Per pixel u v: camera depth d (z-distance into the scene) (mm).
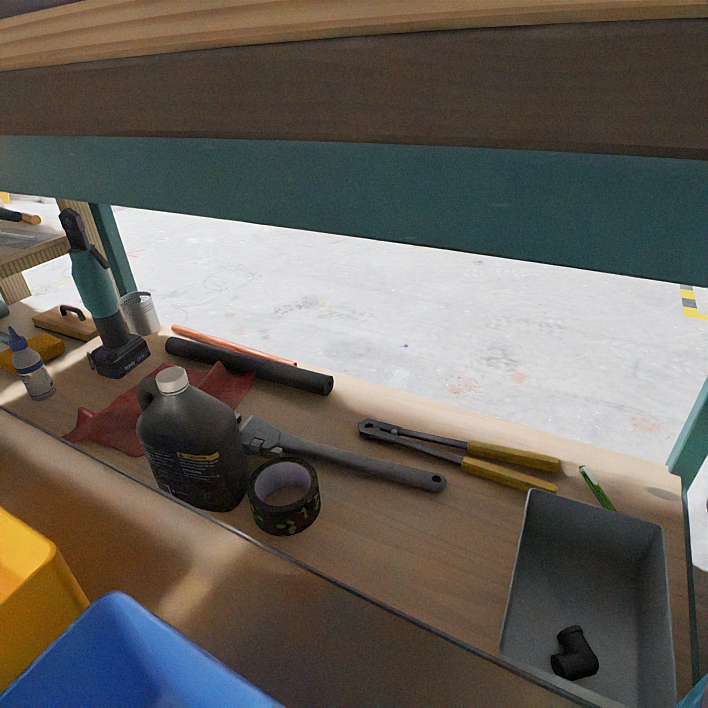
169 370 667
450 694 267
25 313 1612
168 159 278
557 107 147
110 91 235
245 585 331
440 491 759
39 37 240
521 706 260
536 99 148
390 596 619
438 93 162
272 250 2388
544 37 139
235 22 184
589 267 193
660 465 785
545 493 632
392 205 223
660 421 1185
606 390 1303
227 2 181
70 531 376
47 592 236
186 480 714
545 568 636
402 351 1525
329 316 1753
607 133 144
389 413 937
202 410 669
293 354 1540
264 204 260
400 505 745
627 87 135
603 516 608
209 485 706
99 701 226
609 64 134
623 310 1689
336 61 173
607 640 552
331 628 303
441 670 279
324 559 670
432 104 165
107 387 1058
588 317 1657
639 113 137
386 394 989
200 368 1107
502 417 1230
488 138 161
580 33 135
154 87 221
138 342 1121
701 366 1376
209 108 212
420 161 205
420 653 288
